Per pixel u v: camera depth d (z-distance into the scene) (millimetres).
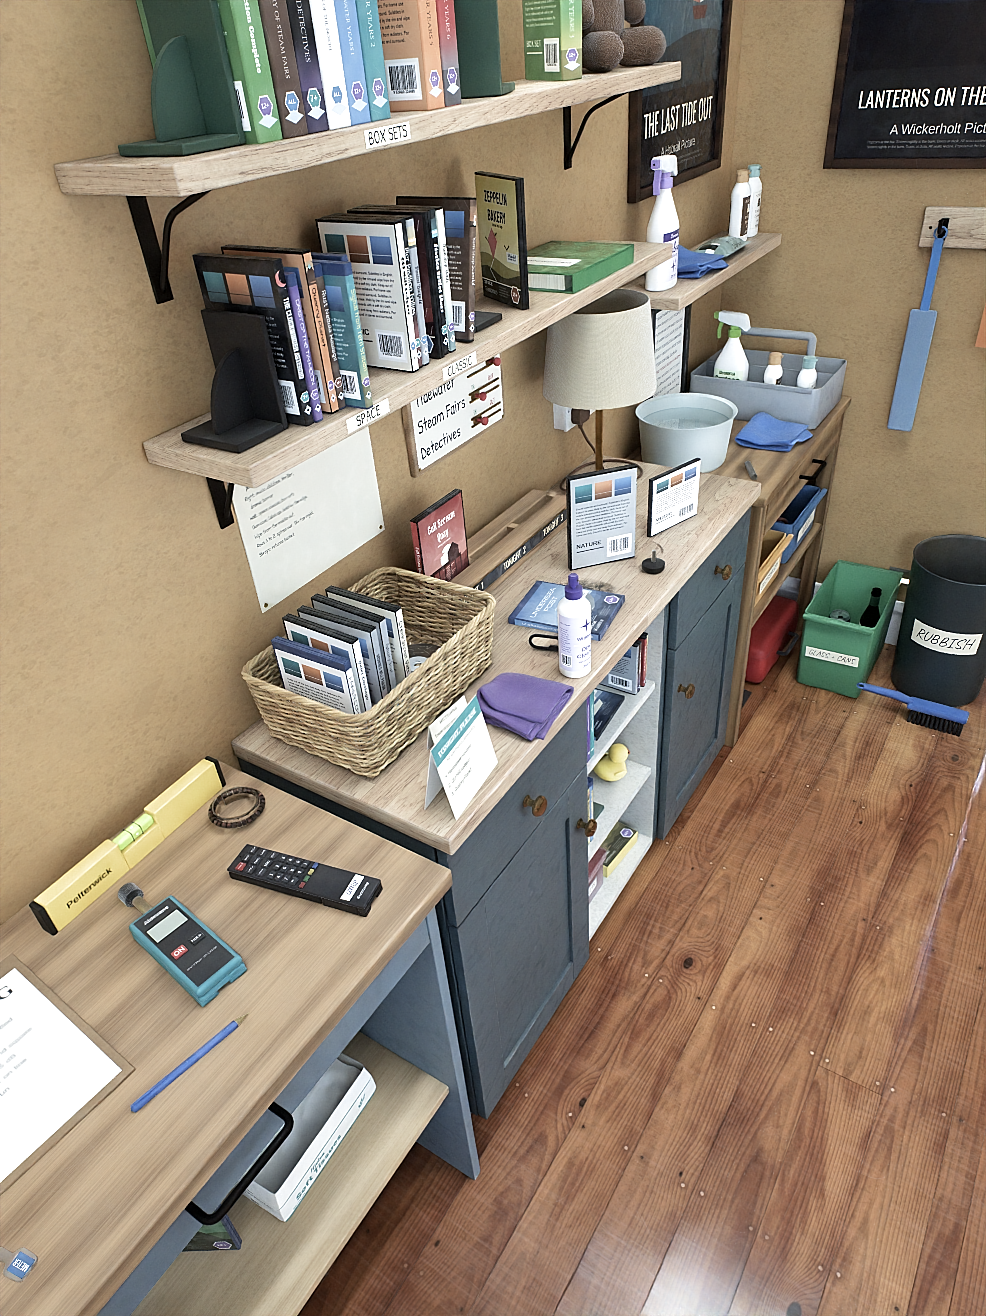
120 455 1065
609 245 1634
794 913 2034
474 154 1463
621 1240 1521
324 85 954
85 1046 951
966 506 2500
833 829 2228
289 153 921
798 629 2933
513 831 1361
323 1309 1473
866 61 2079
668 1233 1524
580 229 1808
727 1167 1603
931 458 2483
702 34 1999
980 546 2503
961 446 2423
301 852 1161
